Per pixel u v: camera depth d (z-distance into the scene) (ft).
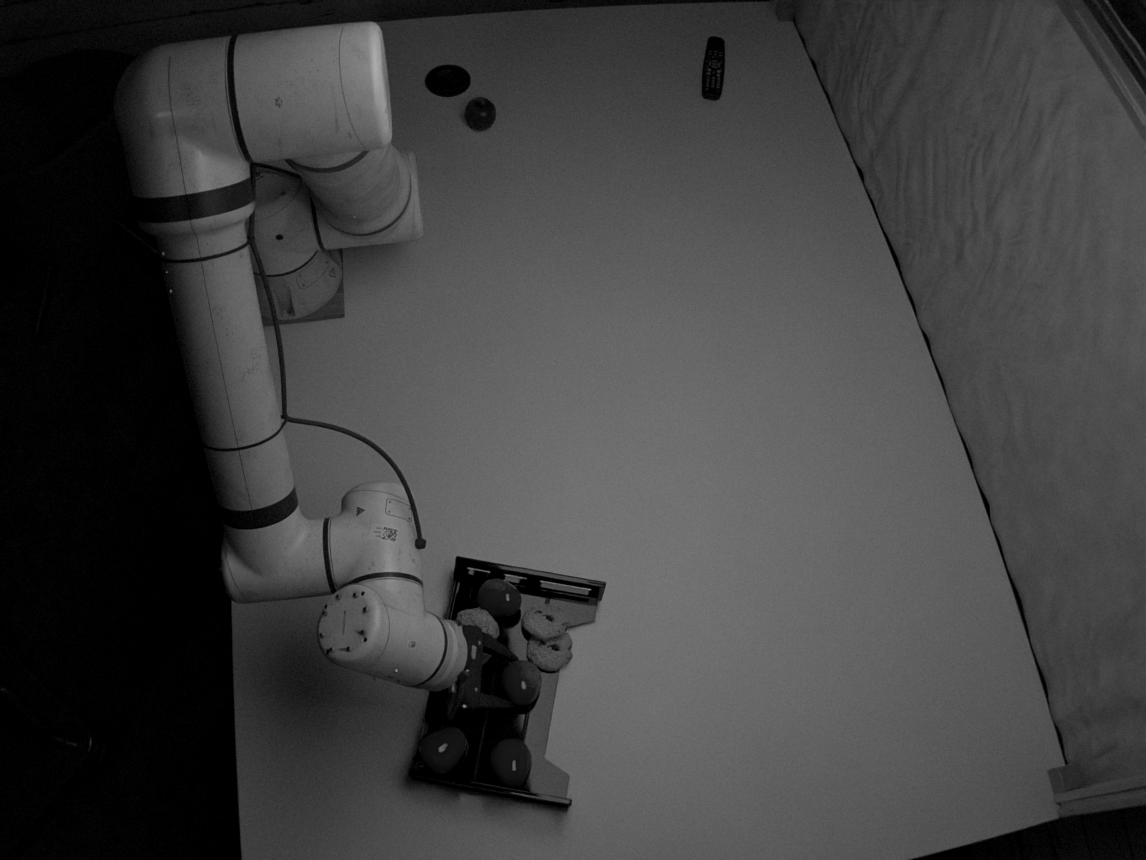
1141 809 4.730
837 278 5.772
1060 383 4.300
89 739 6.025
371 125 2.897
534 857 4.129
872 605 4.792
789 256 5.828
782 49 6.760
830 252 5.866
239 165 2.968
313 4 8.408
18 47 8.054
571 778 4.309
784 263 5.799
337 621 3.417
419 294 5.526
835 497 5.071
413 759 4.106
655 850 4.173
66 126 7.443
